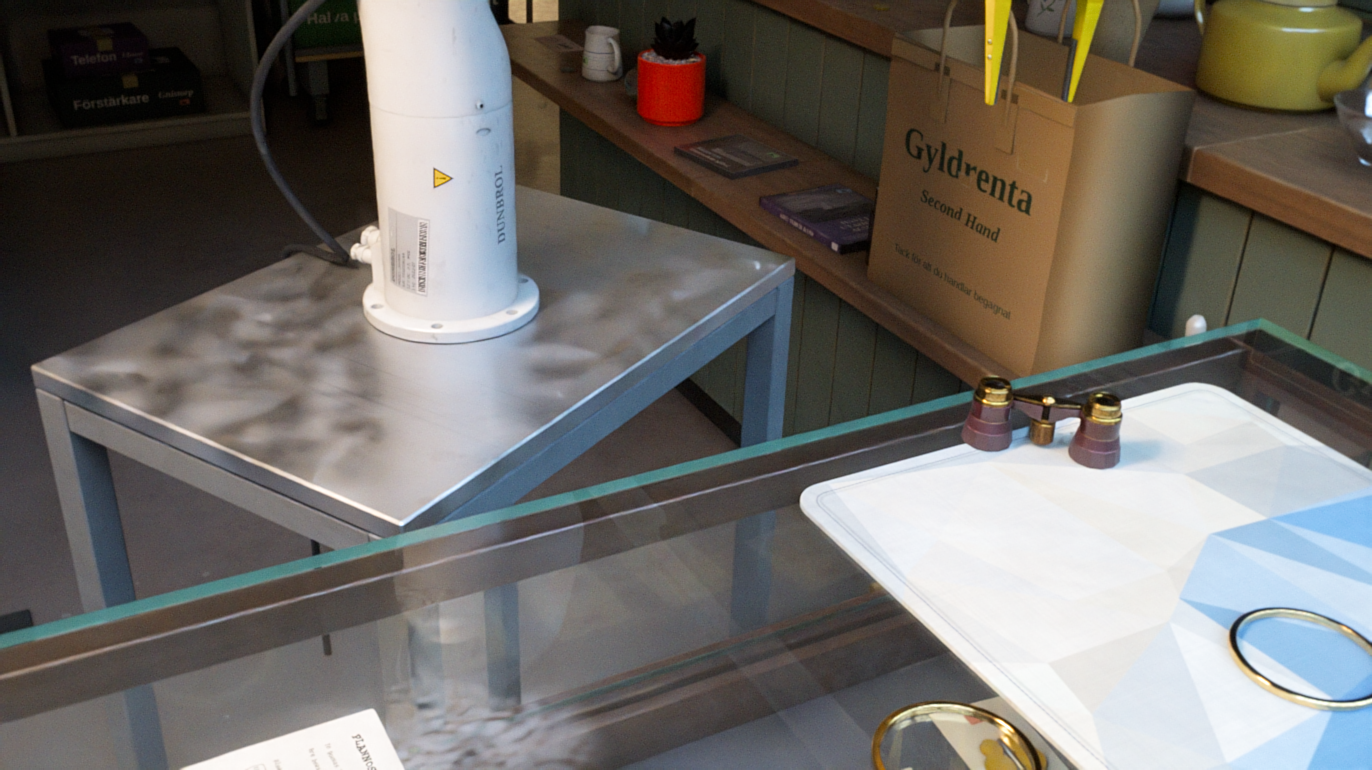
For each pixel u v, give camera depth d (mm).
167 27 4357
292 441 815
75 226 3509
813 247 1746
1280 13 1490
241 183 3826
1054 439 814
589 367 912
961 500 751
